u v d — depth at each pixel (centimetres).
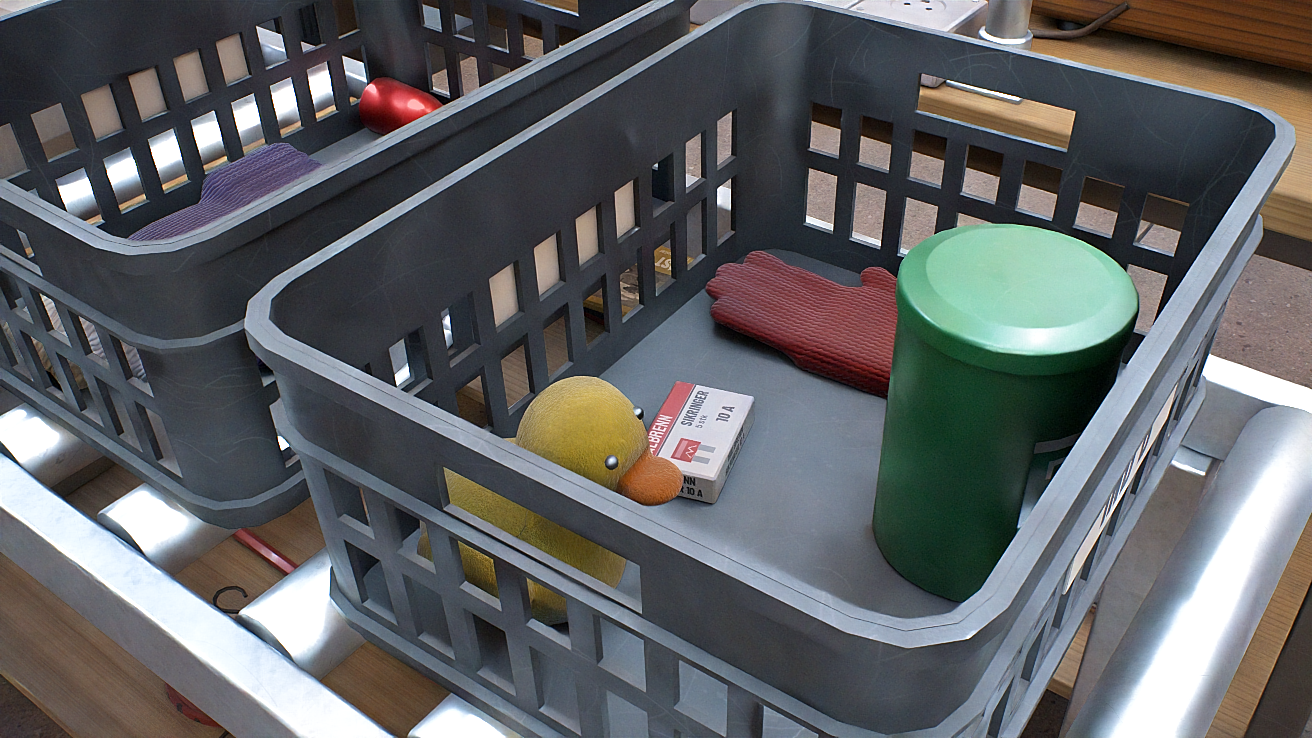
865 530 60.7
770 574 36.2
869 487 63.2
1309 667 102.9
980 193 238.5
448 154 62.7
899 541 57.3
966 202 71.9
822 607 35.2
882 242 76.7
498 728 52.9
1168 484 74.9
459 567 47.7
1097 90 64.1
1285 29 91.6
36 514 63.9
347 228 58.9
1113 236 67.6
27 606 118.3
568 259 64.6
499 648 55.2
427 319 56.8
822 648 36.5
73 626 116.3
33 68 74.0
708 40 69.0
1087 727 52.8
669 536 37.6
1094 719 53.1
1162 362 44.8
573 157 62.1
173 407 57.4
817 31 72.0
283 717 53.7
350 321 52.6
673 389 66.9
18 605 118.4
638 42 72.2
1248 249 59.2
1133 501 59.5
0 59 72.2
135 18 78.1
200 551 65.7
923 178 243.6
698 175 245.9
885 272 75.6
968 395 50.0
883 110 72.1
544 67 65.4
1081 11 99.7
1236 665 56.7
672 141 69.3
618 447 48.4
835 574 58.4
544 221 61.8
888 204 75.1
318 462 48.3
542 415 48.8
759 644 38.3
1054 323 48.6
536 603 52.6
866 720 37.5
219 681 56.1
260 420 59.0
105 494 130.7
